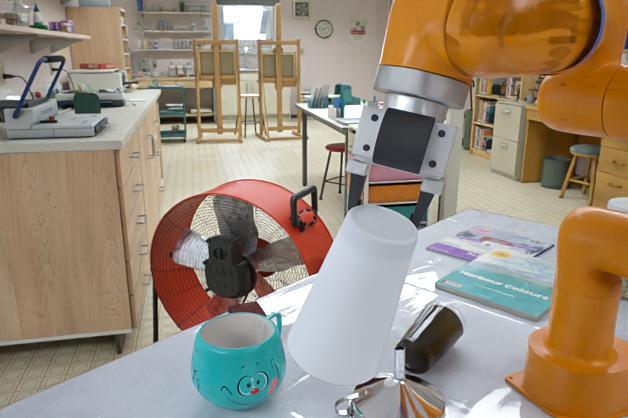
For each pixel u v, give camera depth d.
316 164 5.816
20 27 2.232
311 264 1.760
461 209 4.179
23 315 2.041
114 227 2.023
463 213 1.608
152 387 0.774
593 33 0.434
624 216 0.652
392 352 0.866
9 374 2.039
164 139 7.417
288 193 1.923
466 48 0.390
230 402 0.686
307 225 1.797
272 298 1.053
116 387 0.774
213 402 0.698
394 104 0.443
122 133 2.096
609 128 0.551
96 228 2.009
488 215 1.589
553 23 0.399
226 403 0.689
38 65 1.877
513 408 0.731
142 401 0.743
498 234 1.404
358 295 0.433
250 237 1.955
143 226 2.628
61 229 1.983
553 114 0.592
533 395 0.741
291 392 0.764
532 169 4.993
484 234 1.404
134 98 3.615
